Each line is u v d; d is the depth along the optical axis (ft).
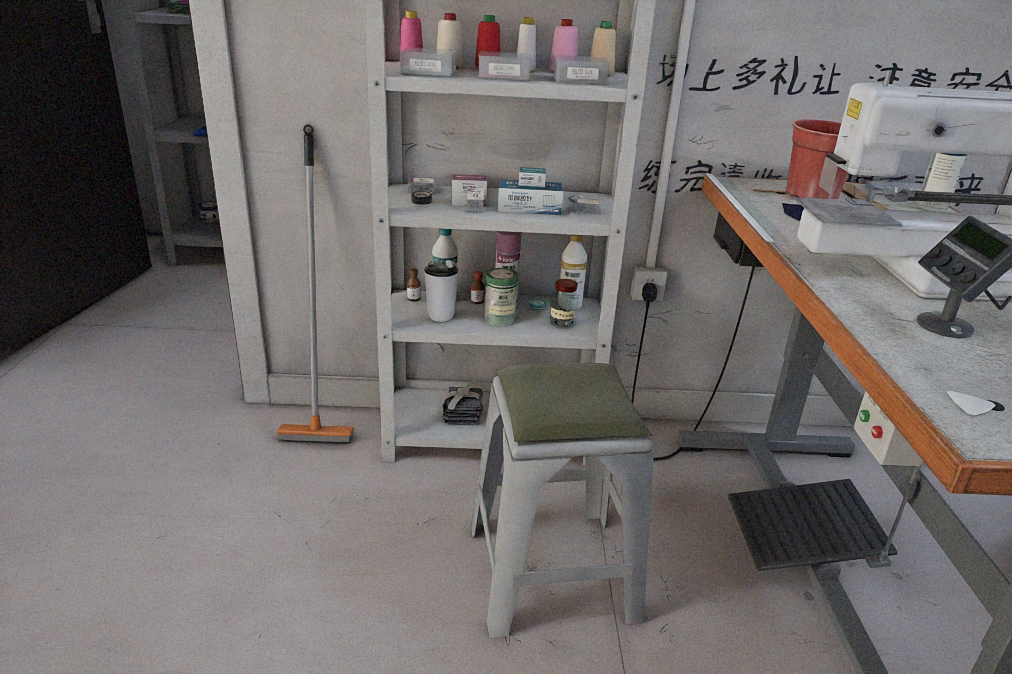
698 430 7.207
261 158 6.171
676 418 7.349
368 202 6.349
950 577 5.611
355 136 6.086
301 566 5.393
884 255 4.177
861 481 6.613
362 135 6.083
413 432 6.501
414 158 6.172
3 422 6.775
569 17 5.665
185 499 5.972
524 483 4.448
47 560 5.327
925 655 4.958
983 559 4.218
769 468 6.340
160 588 5.149
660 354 7.052
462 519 5.920
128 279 9.566
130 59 9.980
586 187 6.289
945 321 3.705
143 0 9.640
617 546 5.734
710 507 6.197
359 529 5.763
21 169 7.640
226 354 8.073
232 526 5.724
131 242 9.535
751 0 5.611
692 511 6.141
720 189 5.782
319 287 6.722
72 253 8.507
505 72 5.106
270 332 6.938
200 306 9.085
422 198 5.709
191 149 10.506
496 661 4.753
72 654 4.648
